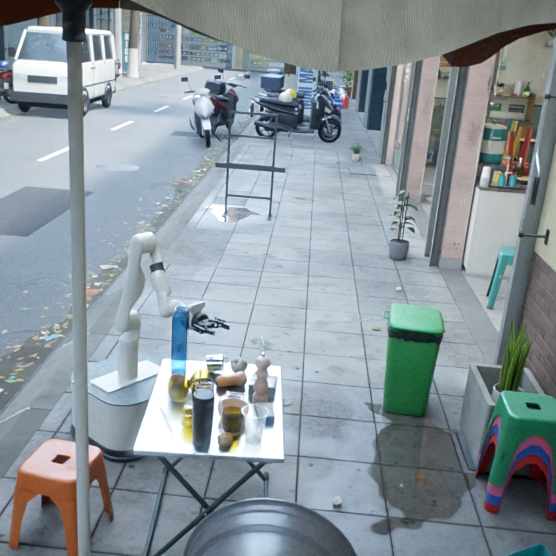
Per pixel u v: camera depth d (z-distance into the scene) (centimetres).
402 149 936.0
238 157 1167.3
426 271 642.2
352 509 307.3
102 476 278.9
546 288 364.7
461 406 403.0
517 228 622.5
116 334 464.5
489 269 636.1
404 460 346.6
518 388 355.1
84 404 181.2
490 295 555.9
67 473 262.7
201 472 325.8
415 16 92.8
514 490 328.9
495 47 144.9
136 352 338.4
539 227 383.0
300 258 653.8
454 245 646.7
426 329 369.0
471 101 605.5
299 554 201.4
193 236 699.5
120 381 337.9
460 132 614.4
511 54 1155.6
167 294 310.6
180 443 246.6
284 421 374.1
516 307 399.4
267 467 332.8
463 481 332.9
